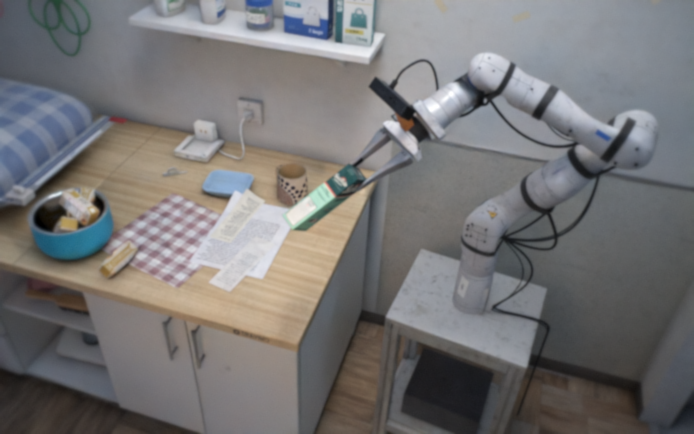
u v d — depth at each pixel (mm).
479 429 1917
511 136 1782
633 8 1484
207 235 1708
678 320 1954
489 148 1827
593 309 2058
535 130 1748
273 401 1684
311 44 1641
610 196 1794
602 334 2109
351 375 2241
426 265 1815
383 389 1849
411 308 1677
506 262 2055
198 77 2004
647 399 2081
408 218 2075
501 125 1771
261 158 2024
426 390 1905
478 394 1900
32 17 2008
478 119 1783
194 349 1588
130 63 2057
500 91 1214
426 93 1785
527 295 1730
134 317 1654
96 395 2039
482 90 1252
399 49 1731
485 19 1608
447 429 1903
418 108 1186
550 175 1322
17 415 2070
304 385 1674
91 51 2079
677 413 2056
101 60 2088
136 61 2044
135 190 1864
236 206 1807
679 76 1542
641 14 1486
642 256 1879
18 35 2137
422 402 1880
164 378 1794
